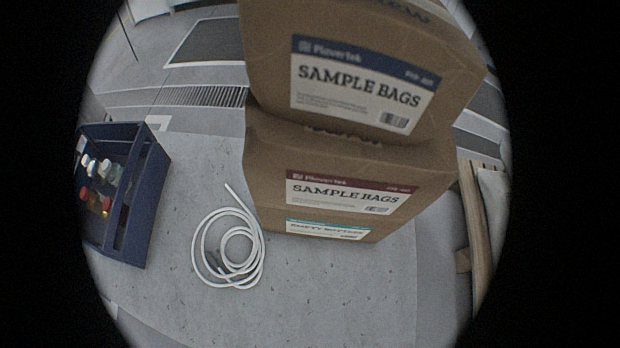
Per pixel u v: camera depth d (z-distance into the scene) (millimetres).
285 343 378
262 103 212
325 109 193
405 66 135
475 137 957
